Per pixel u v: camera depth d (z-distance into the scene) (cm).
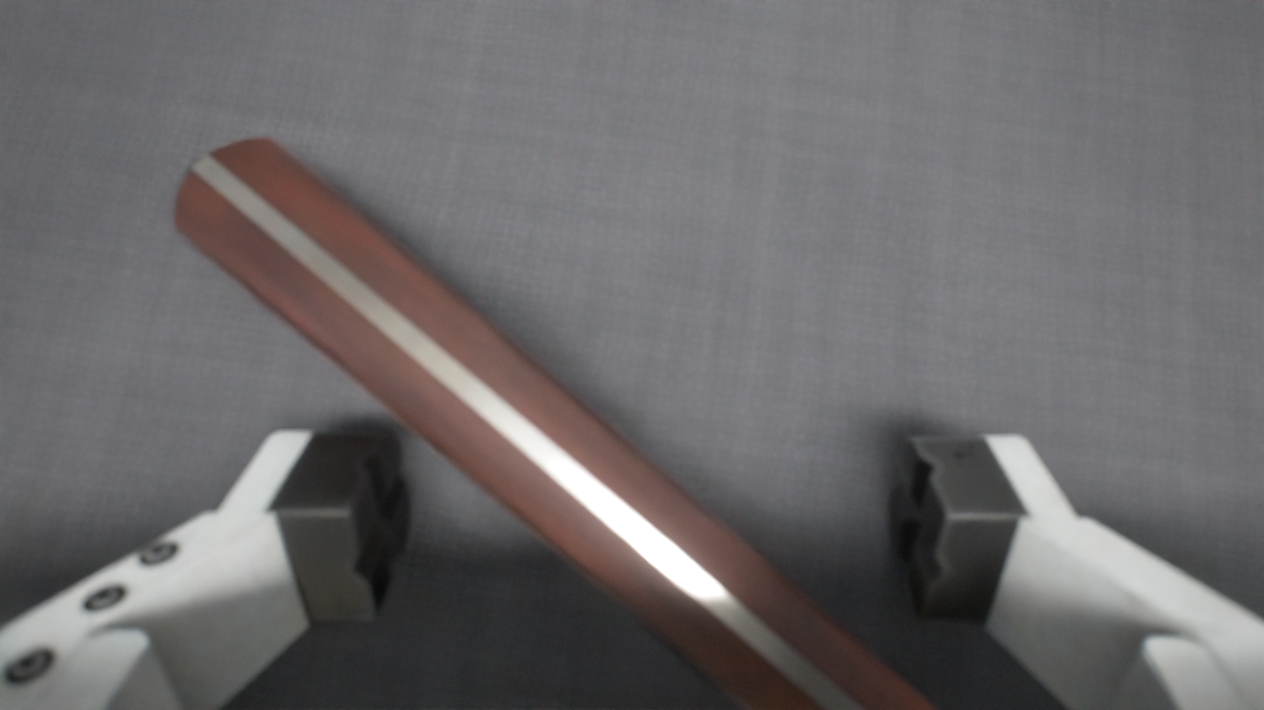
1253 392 12.6
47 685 6.9
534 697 11.1
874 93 13.4
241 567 8.7
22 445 11.5
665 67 13.3
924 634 11.5
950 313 12.6
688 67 13.3
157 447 11.6
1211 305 12.8
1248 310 12.9
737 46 13.5
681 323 12.4
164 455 11.6
